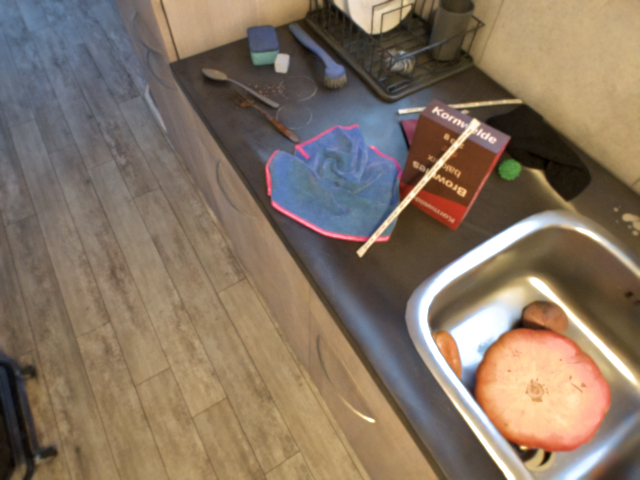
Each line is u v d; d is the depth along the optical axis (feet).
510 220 2.315
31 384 4.724
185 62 3.008
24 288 5.341
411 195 1.963
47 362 4.855
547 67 2.565
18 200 6.067
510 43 2.712
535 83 2.685
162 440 4.439
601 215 2.340
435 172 2.068
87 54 7.860
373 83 2.895
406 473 2.338
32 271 5.469
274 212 2.326
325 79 2.853
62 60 7.759
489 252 2.200
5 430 4.028
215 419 4.553
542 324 2.366
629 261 2.181
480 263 2.169
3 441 3.912
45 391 4.686
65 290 5.332
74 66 7.671
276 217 2.308
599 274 2.347
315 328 2.761
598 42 2.250
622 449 2.184
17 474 4.260
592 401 1.877
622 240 2.254
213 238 5.764
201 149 3.645
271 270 3.279
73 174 6.333
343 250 2.202
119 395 4.672
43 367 4.824
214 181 3.845
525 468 1.676
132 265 5.531
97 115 7.006
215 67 2.982
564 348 1.989
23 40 8.065
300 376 4.802
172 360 4.883
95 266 5.517
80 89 7.343
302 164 2.352
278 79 2.921
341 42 3.138
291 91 2.857
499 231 2.276
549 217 2.322
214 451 4.390
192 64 2.997
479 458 1.697
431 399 1.815
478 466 1.682
